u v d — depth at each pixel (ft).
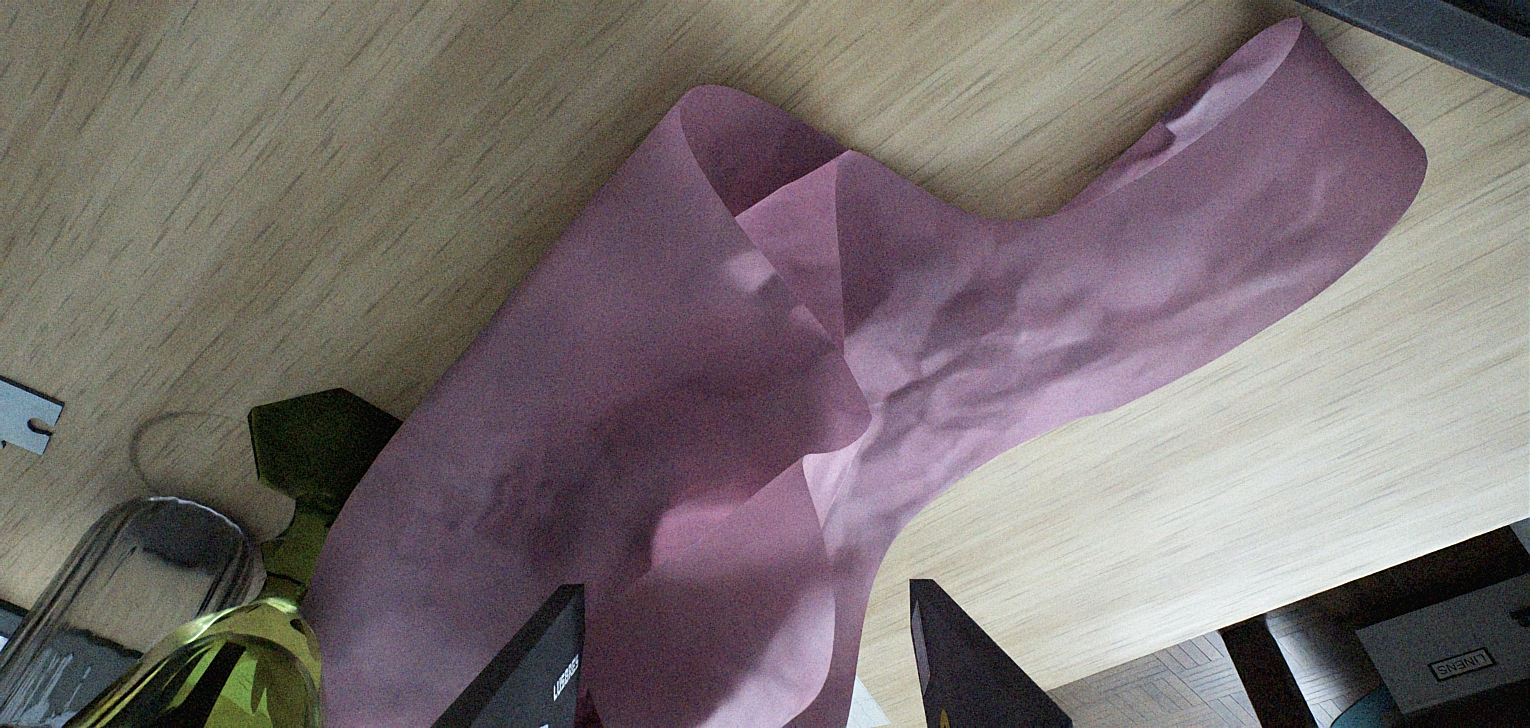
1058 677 1.433
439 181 0.855
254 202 0.876
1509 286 0.904
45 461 1.143
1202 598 1.278
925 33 0.748
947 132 0.808
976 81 0.775
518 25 0.753
